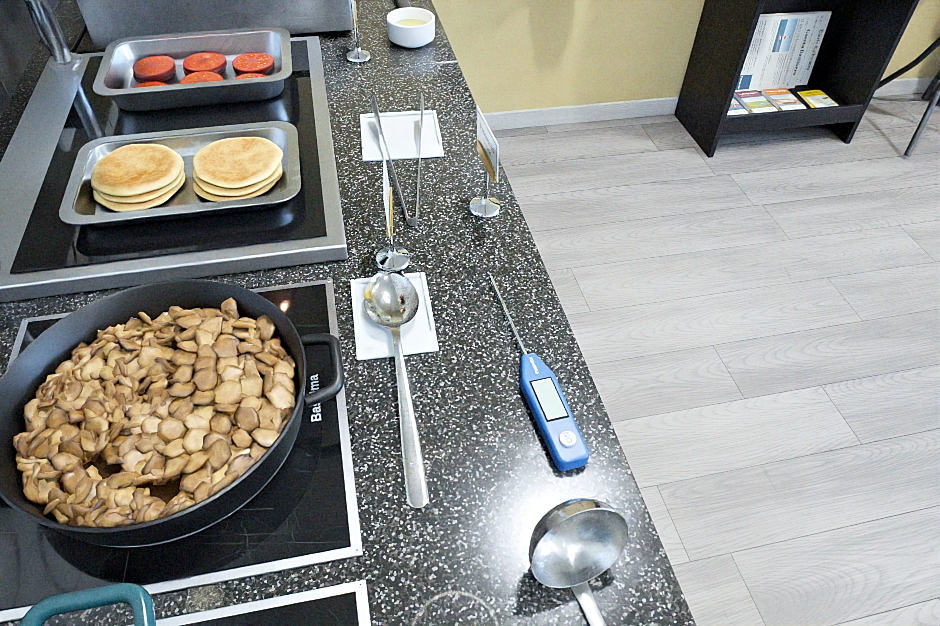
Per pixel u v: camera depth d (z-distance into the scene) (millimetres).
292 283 737
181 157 848
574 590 513
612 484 580
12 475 538
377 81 1050
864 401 1770
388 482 575
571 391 647
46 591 498
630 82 2618
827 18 2542
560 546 528
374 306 701
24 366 590
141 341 651
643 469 1613
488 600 509
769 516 1536
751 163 2524
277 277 743
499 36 2367
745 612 1386
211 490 528
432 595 510
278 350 632
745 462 1633
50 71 1003
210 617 491
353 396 636
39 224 756
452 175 884
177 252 731
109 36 1065
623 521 501
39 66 1058
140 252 729
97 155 823
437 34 1170
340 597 503
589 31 2426
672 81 2655
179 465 541
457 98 1021
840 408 1752
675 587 520
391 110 991
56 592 498
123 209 761
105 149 830
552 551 525
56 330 614
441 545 538
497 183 874
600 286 2042
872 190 2430
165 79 976
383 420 618
